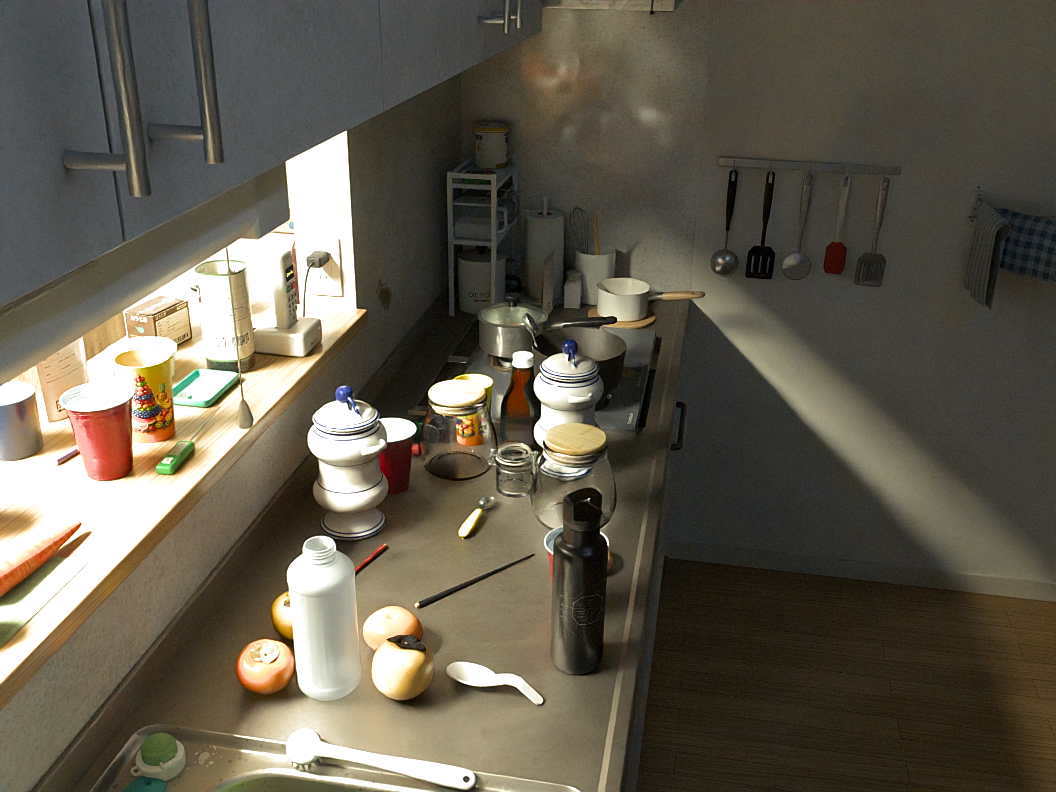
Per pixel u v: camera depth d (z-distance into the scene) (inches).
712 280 112.81
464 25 50.67
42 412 64.45
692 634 113.76
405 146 91.87
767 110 104.67
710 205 109.58
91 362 71.84
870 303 110.63
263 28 28.89
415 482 75.53
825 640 113.13
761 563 125.47
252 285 123.47
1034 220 98.56
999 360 110.52
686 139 107.18
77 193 21.14
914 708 103.41
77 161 20.51
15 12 18.83
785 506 122.18
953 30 98.64
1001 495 116.63
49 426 62.68
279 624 57.49
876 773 95.35
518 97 108.64
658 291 114.33
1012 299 107.71
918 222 106.34
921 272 108.32
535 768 50.03
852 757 97.16
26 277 19.80
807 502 121.44
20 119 19.22
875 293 110.10
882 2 98.80
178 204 25.17
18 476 57.01
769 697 104.59
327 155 78.09
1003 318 108.67
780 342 114.21
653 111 106.67
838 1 99.46
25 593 47.04
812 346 113.72
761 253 109.09
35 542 51.00
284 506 70.67
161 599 55.82
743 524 124.18
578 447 67.21
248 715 53.09
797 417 117.39
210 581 60.58
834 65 101.82
